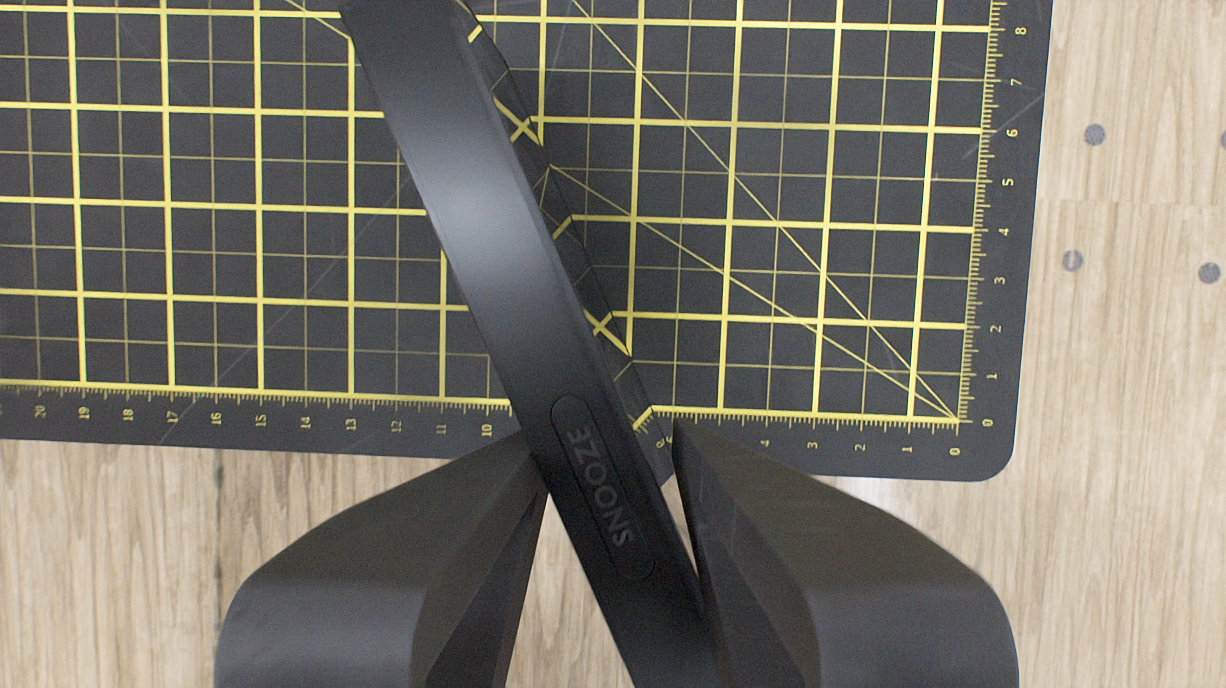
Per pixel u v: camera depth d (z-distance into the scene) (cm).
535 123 18.2
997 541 19.0
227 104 18.5
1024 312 18.2
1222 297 18.2
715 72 17.9
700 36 17.9
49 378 19.3
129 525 19.9
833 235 18.2
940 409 18.5
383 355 18.9
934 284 18.2
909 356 18.4
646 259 18.4
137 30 18.4
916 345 18.3
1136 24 17.7
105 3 18.4
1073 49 17.8
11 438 19.5
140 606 20.1
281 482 19.6
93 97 18.6
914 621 6.7
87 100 18.6
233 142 18.6
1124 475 18.7
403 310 18.8
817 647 6.7
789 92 17.9
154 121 18.6
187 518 19.8
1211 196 18.0
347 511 8.9
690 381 18.7
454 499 9.5
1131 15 17.7
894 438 18.6
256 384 19.1
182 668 20.2
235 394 19.2
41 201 18.9
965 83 17.7
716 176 18.2
